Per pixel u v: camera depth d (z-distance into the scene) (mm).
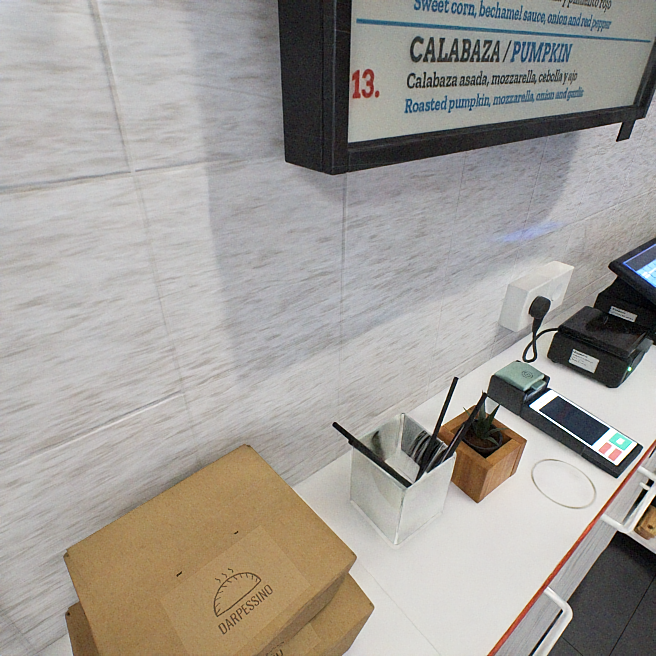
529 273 798
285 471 570
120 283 327
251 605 312
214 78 308
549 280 775
